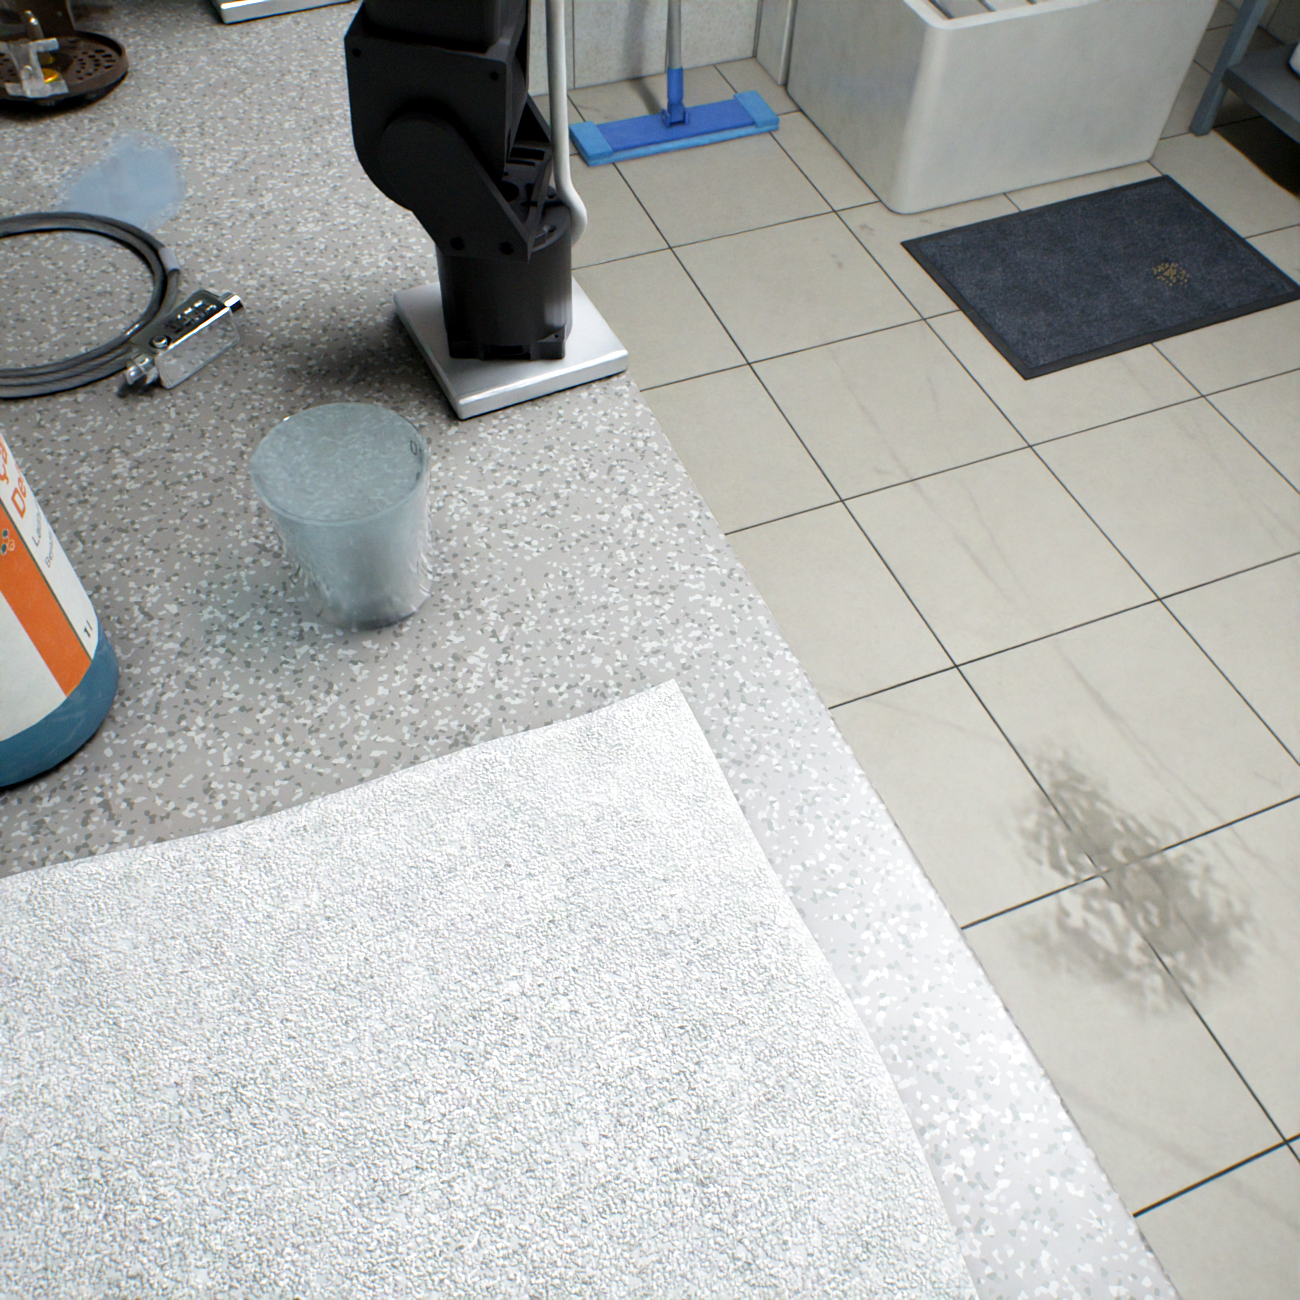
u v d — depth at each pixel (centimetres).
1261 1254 120.4
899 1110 37.2
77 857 41.7
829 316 205.4
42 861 41.6
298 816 42.3
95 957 39.2
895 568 172.2
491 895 41.0
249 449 53.7
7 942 39.3
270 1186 35.4
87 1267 34.0
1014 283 211.6
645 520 52.1
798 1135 36.7
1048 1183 36.6
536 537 51.3
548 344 55.6
